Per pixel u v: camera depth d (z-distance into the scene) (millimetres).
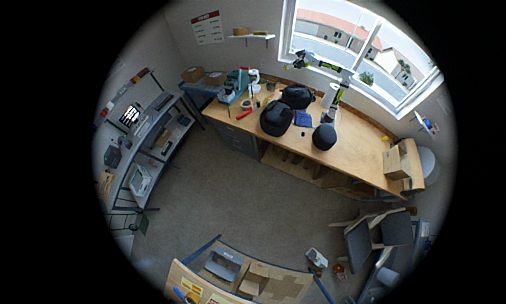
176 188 1254
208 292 257
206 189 1325
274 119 626
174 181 1294
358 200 1291
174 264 302
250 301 294
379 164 705
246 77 845
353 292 606
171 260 710
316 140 685
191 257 462
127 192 722
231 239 1071
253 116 799
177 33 603
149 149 1109
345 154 717
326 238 1138
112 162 395
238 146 1259
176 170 1376
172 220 1025
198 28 582
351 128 843
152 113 808
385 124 825
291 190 1431
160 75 843
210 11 420
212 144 1639
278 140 722
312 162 1154
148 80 708
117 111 444
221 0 332
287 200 1368
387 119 768
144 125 717
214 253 814
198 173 1409
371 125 911
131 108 576
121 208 406
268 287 669
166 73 916
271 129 651
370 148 769
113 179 390
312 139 740
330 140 626
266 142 1301
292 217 1270
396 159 558
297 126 787
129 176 773
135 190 692
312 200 1382
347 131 820
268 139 724
